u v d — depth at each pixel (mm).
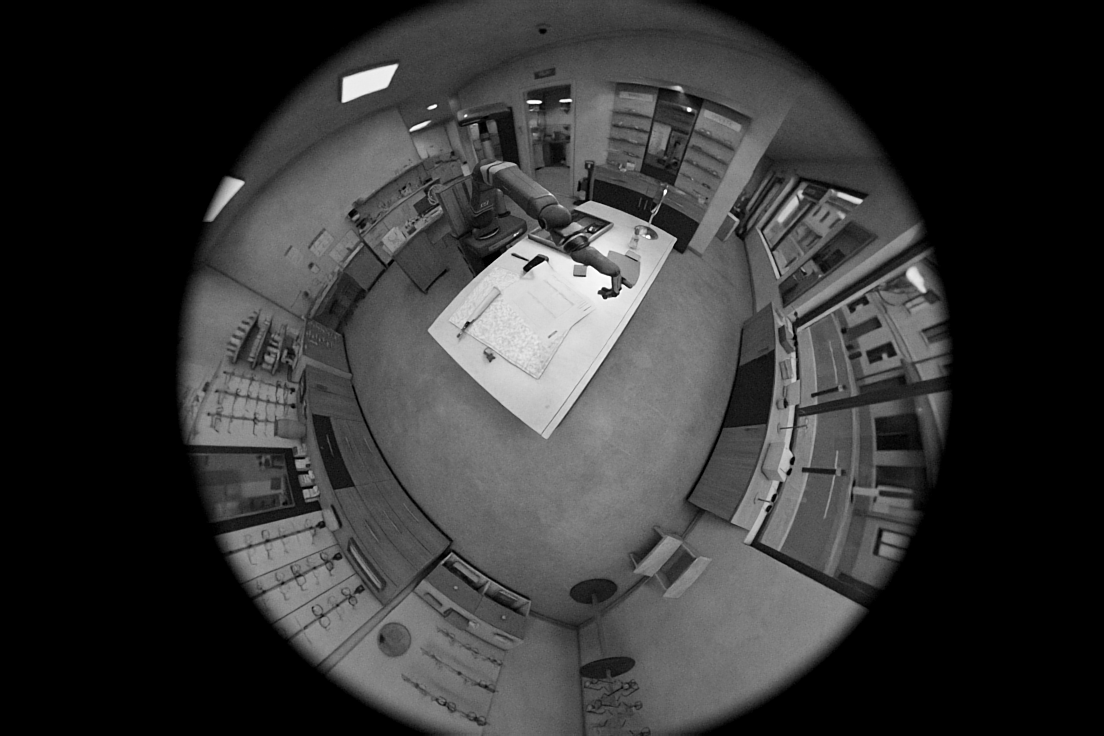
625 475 1194
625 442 1270
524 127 1142
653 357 1460
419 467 1169
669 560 778
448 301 1656
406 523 721
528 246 700
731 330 1562
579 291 616
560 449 1263
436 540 798
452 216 569
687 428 1280
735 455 849
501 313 590
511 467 1218
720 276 1833
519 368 539
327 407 719
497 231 715
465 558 904
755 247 1837
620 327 576
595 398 1369
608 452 1251
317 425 511
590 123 905
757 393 920
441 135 1894
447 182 3620
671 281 1725
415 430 1270
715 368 1429
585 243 345
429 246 1342
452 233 703
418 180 1470
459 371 1432
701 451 1212
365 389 1366
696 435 1257
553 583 857
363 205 951
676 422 1299
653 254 696
